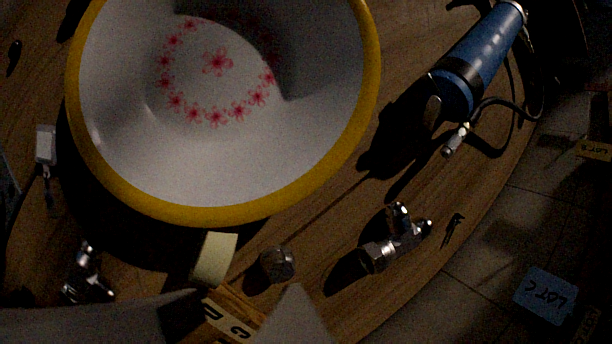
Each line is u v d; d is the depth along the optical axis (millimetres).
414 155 235
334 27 152
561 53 301
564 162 252
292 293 67
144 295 167
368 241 235
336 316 243
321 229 214
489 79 189
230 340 169
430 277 288
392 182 231
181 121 155
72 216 132
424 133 235
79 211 135
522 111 240
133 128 129
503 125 297
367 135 212
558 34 275
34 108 99
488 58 182
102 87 107
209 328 161
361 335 266
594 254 113
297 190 148
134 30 116
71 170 128
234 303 173
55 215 124
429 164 245
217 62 155
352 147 156
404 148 231
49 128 108
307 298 58
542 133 337
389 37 203
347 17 144
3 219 84
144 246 163
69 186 129
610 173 140
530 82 312
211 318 160
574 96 310
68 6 90
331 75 162
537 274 153
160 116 148
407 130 227
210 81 156
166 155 141
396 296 270
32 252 110
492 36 189
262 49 164
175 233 171
